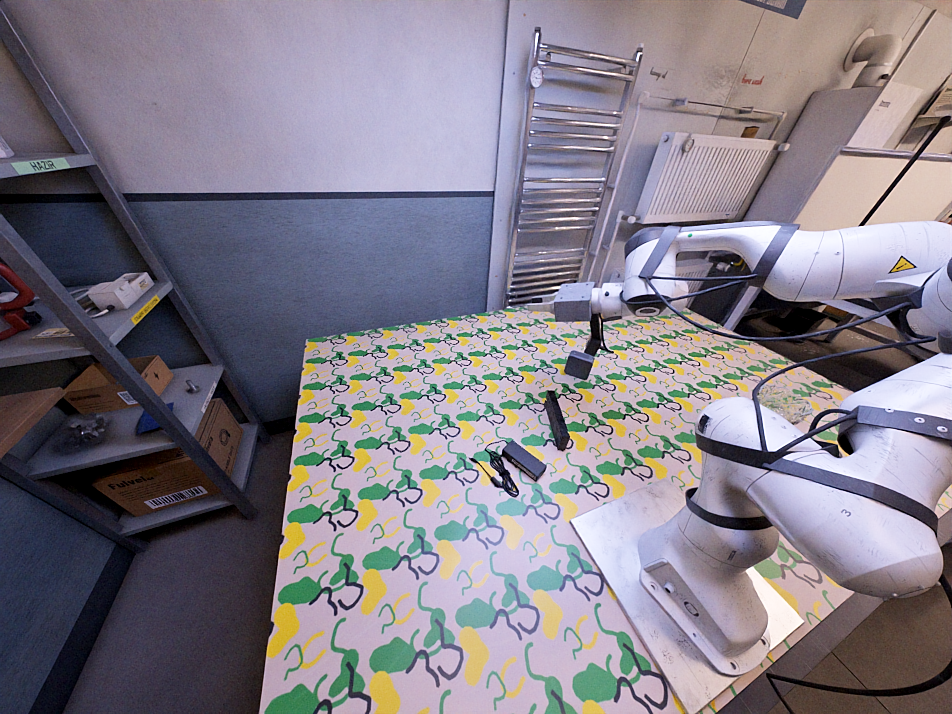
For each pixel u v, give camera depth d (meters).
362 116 1.027
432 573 0.575
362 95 0.996
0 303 0.739
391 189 1.187
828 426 0.358
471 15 0.983
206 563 1.162
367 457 0.774
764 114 1.632
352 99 0.993
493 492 0.713
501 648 0.494
